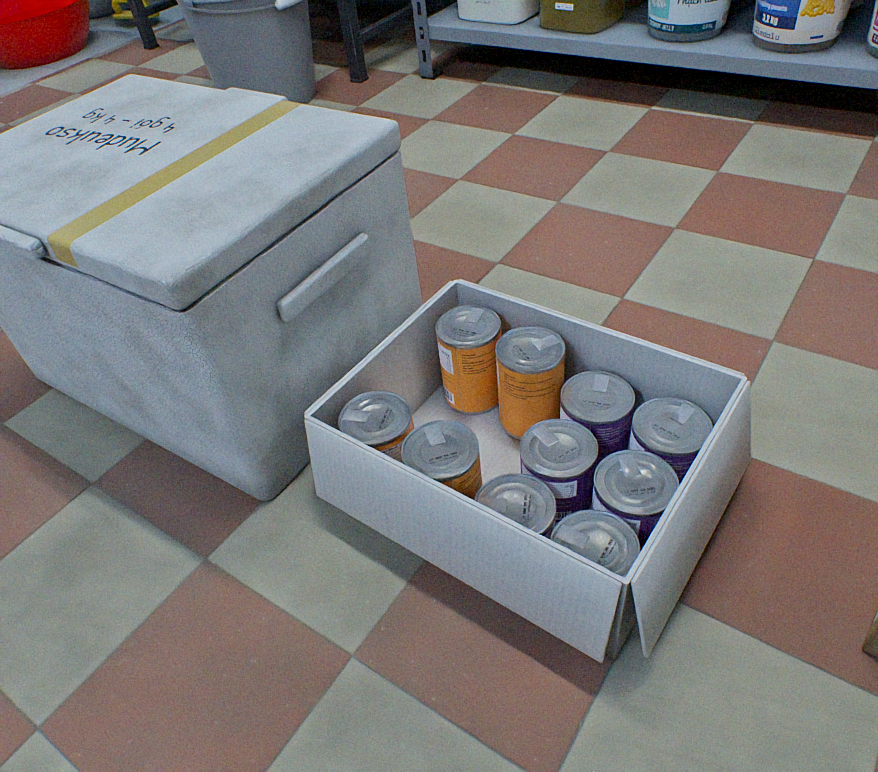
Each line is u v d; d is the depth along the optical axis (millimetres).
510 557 579
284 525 747
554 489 667
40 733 612
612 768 544
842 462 730
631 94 1455
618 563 584
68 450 864
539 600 584
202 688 626
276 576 701
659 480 641
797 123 1284
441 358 795
